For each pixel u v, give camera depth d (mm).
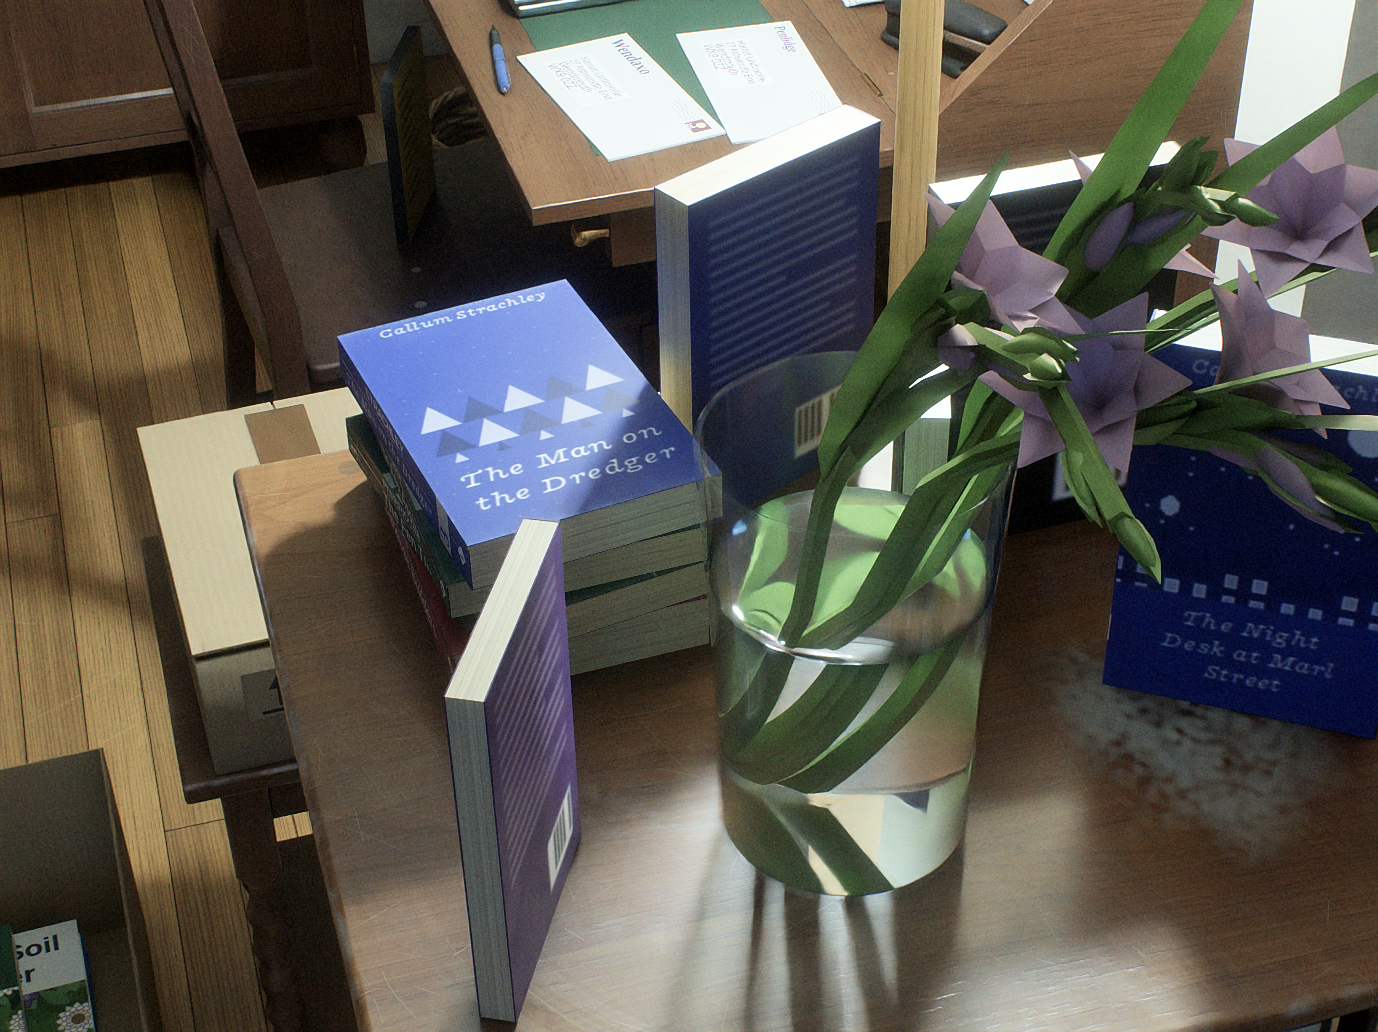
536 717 899
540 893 941
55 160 3521
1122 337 663
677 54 2055
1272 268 680
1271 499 991
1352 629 1017
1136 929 959
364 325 2265
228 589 1637
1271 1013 923
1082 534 1180
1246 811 1014
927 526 854
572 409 1108
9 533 2750
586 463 1071
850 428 741
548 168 1889
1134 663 1070
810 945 955
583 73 2025
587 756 1051
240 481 1232
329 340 2243
